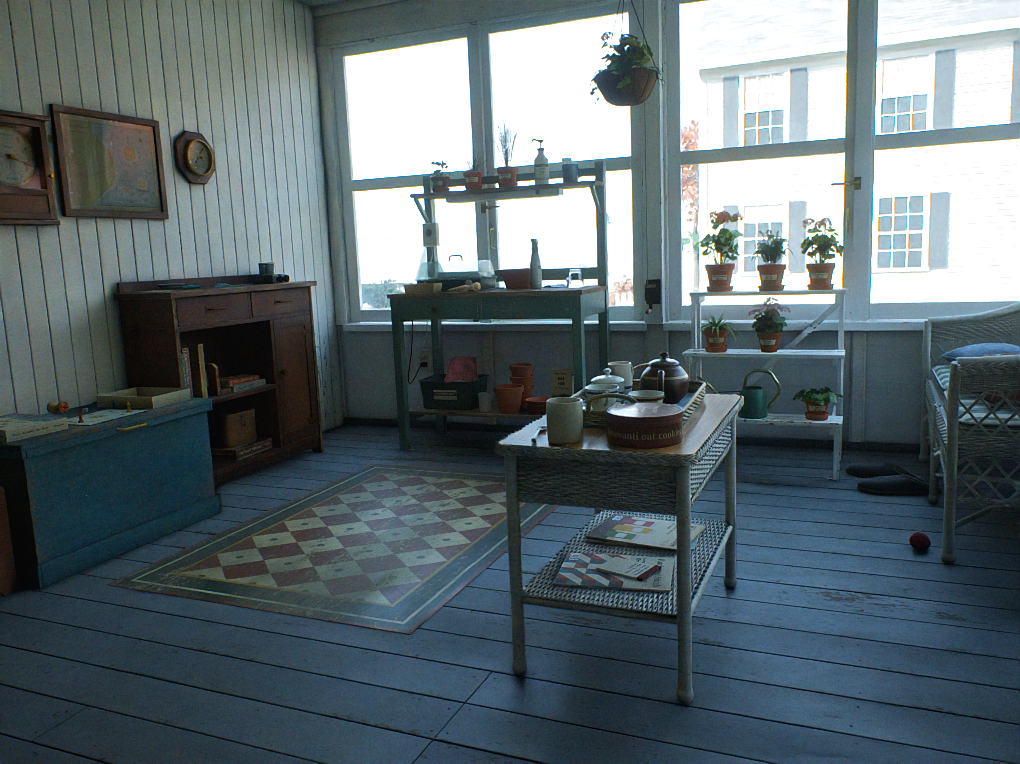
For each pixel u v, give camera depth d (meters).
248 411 3.882
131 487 2.933
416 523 3.085
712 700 1.810
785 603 2.278
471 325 4.500
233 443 3.809
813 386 3.913
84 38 3.289
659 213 4.007
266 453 3.891
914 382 3.740
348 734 1.739
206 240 3.920
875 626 2.122
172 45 3.702
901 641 2.037
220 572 2.678
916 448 3.767
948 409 2.427
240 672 2.023
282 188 4.417
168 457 3.085
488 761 1.627
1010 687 1.811
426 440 4.468
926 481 3.347
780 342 3.940
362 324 4.778
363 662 2.046
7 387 3.028
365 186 4.714
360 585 2.523
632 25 3.995
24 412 3.091
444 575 2.574
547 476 1.852
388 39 4.496
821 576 2.449
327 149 4.732
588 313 3.887
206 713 1.844
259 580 2.596
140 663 2.090
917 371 3.728
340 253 4.809
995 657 1.941
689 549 1.746
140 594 2.531
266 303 3.862
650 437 1.749
